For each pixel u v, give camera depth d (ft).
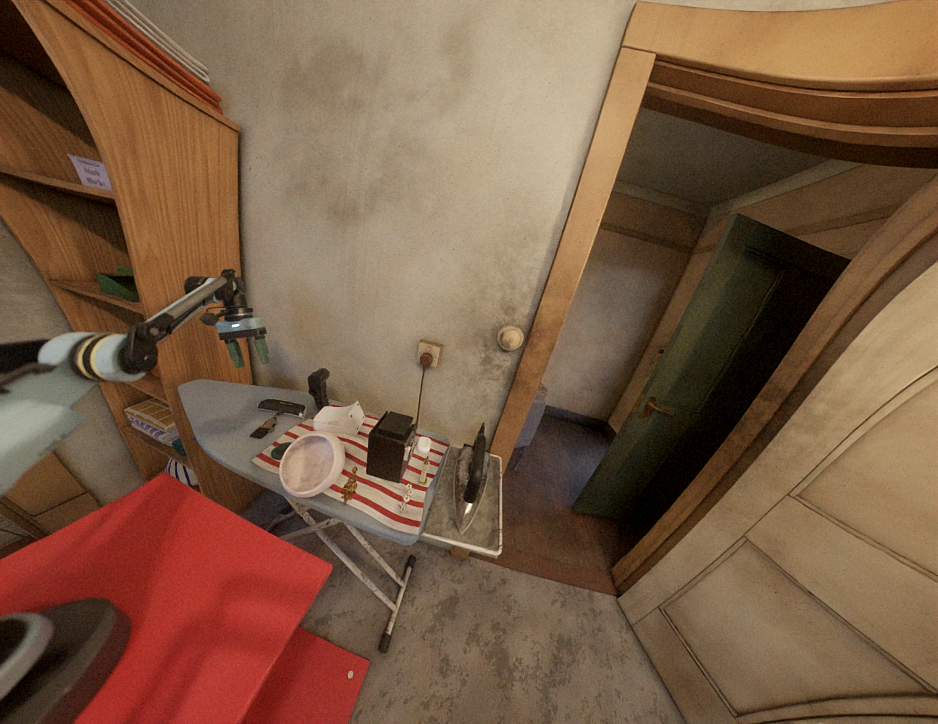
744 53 1.237
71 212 1.864
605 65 1.433
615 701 2.244
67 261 1.910
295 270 2.432
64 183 1.421
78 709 0.570
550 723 2.026
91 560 0.806
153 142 1.444
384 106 1.768
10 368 0.595
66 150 1.781
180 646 0.687
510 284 2.105
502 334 2.200
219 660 0.685
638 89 1.410
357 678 2.035
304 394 2.492
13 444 0.507
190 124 1.597
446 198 1.952
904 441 1.413
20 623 0.538
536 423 5.143
